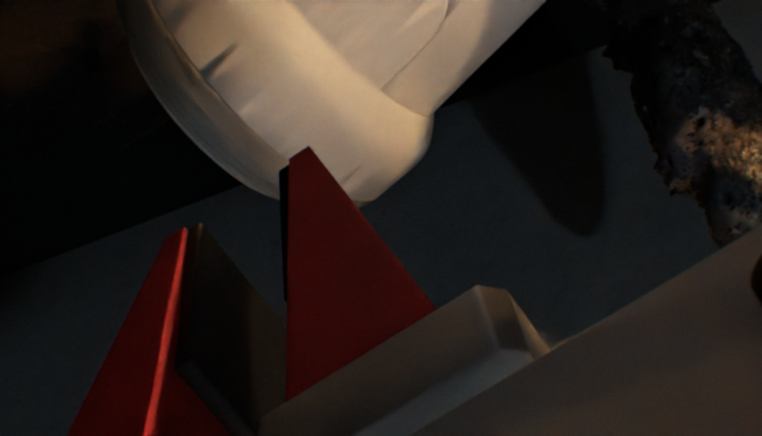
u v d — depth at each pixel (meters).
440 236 0.413
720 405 0.068
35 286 0.442
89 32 0.336
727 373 0.069
